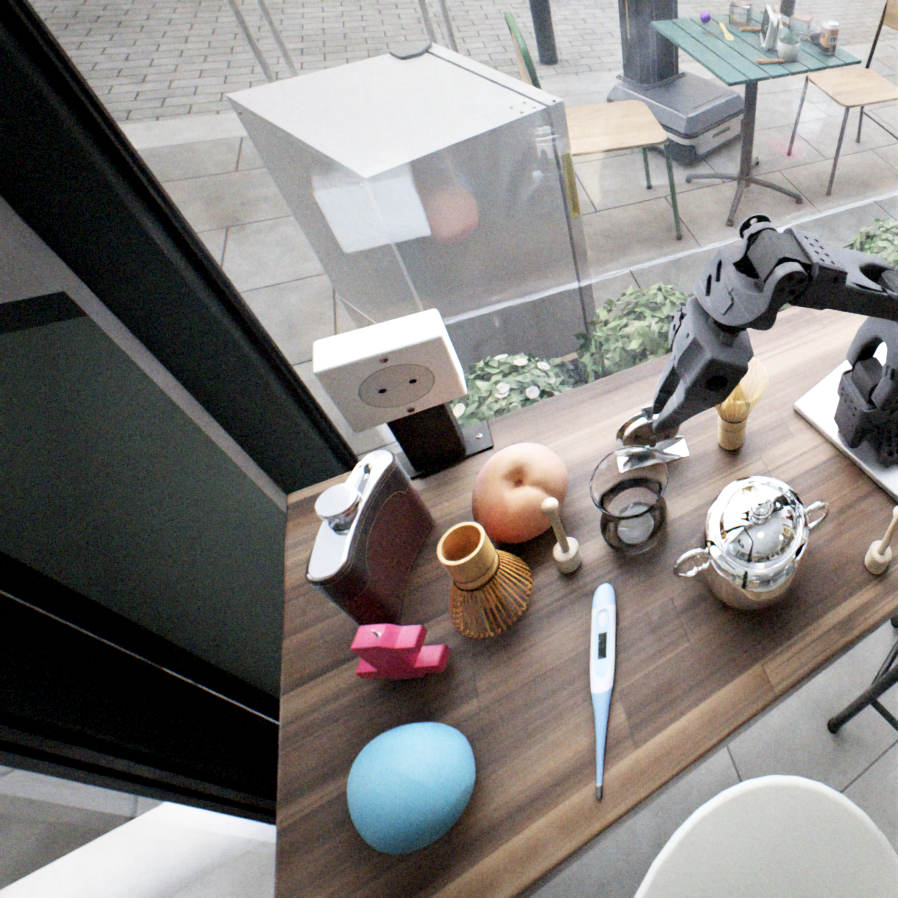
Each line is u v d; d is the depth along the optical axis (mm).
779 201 2605
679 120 2604
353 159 1057
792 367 692
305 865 348
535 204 1396
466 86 1330
